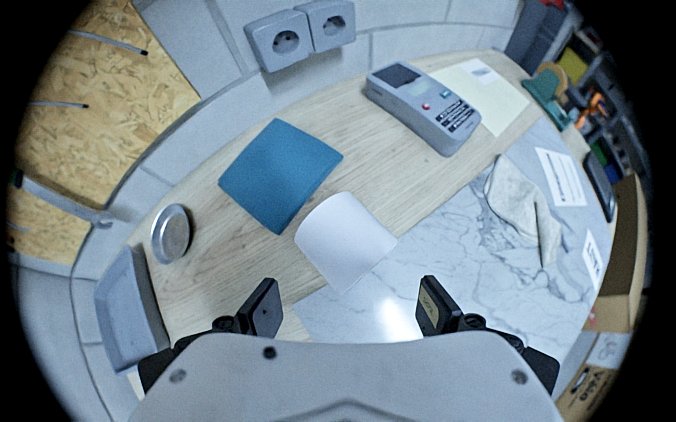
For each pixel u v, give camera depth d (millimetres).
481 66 349
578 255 194
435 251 247
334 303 245
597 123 748
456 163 280
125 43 69
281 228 269
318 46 218
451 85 329
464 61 358
